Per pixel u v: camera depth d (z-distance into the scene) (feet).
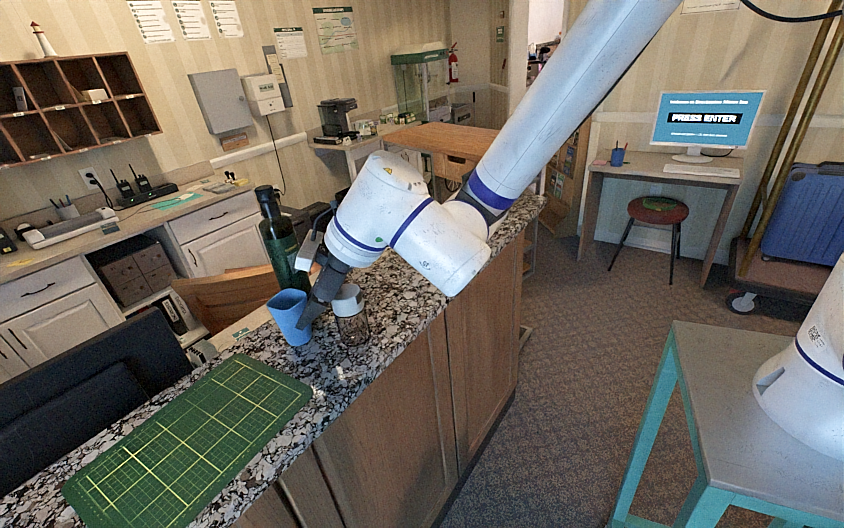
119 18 6.624
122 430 1.999
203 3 7.590
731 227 8.236
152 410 2.095
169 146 7.701
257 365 2.303
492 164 1.864
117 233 5.992
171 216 6.562
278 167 9.801
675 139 7.742
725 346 2.397
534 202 4.015
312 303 2.070
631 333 7.069
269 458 1.776
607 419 5.613
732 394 2.100
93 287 5.986
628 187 9.065
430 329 3.158
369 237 1.869
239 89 8.339
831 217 6.252
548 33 21.606
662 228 9.057
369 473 2.916
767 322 6.965
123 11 6.644
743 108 6.920
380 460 3.005
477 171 1.962
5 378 5.412
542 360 6.719
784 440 1.855
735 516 4.396
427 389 3.383
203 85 7.744
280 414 1.974
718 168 7.038
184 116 7.792
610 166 7.895
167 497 1.654
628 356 6.603
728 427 1.940
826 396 1.743
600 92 1.544
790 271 6.830
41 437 1.994
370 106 11.888
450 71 14.571
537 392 6.147
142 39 6.944
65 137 6.410
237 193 7.416
